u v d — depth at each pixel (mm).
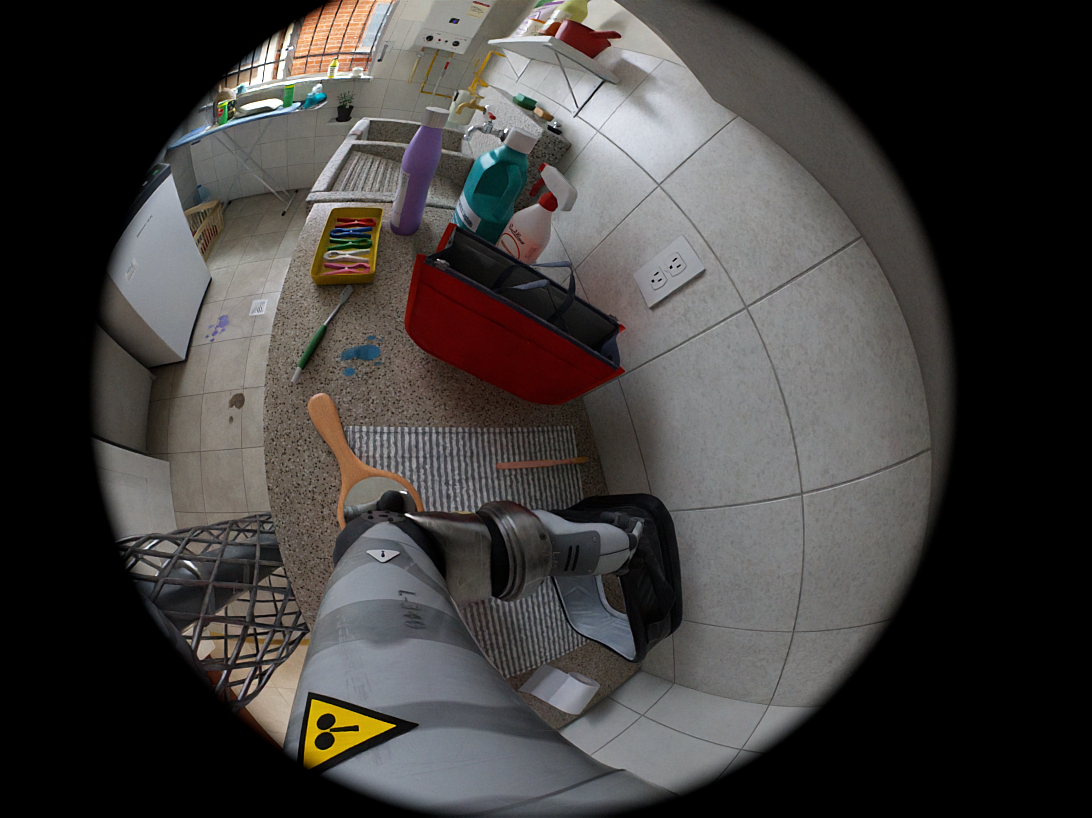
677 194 278
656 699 235
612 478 469
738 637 195
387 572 56
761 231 192
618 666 330
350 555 64
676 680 261
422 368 385
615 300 427
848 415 130
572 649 313
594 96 326
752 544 227
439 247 303
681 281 309
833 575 102
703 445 310
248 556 278
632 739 143
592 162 398
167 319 363
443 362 406
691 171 243
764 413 231
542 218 378
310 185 1210
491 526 128
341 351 328
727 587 244
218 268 744
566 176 471
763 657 136
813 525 153
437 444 354
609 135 341
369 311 369
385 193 466
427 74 716
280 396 261
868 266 78
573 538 147
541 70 427
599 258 442
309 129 752
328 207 378
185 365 562
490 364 373
